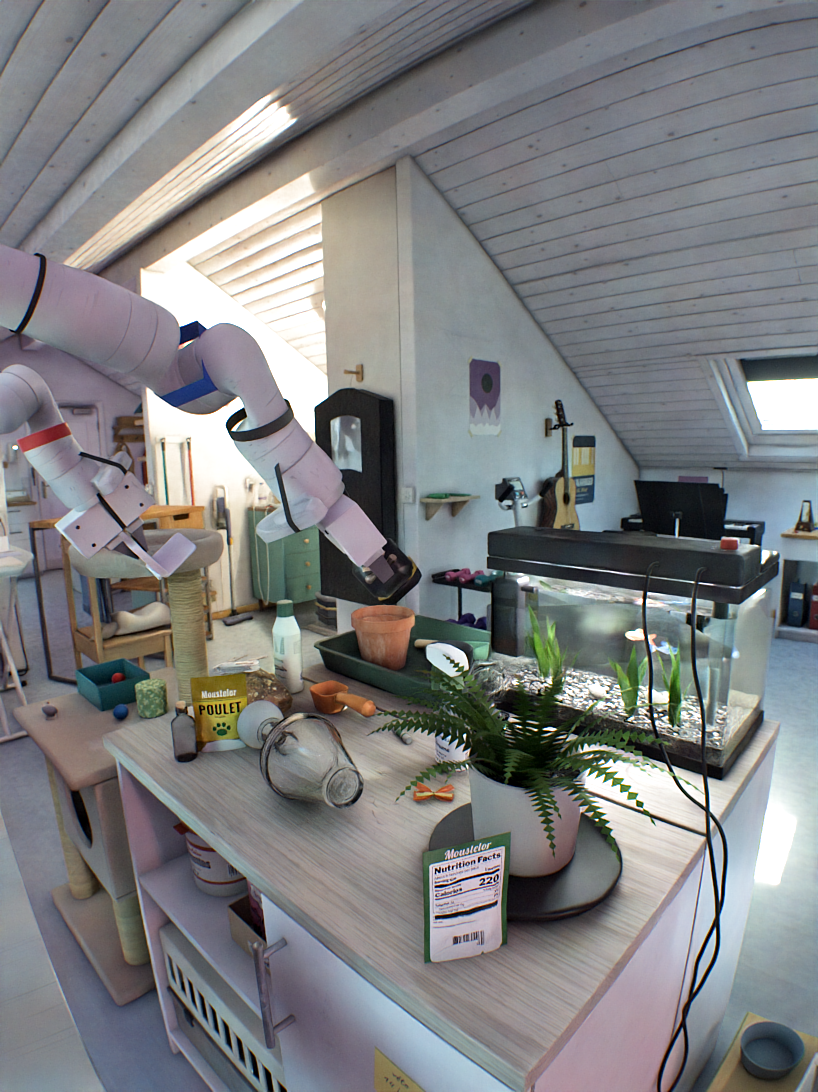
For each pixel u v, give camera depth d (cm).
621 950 56.8
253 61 114.7
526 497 338.1
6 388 74.7
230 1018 97.0
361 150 259.0
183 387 55.8
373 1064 59.6
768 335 310.0
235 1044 98.0
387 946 59.1
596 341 370.8
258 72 118.8
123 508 90.7
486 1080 47.3
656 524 341.3
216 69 118.0
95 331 46.5
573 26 178.3
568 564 101.1
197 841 105.7
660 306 321.6
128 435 777.9
